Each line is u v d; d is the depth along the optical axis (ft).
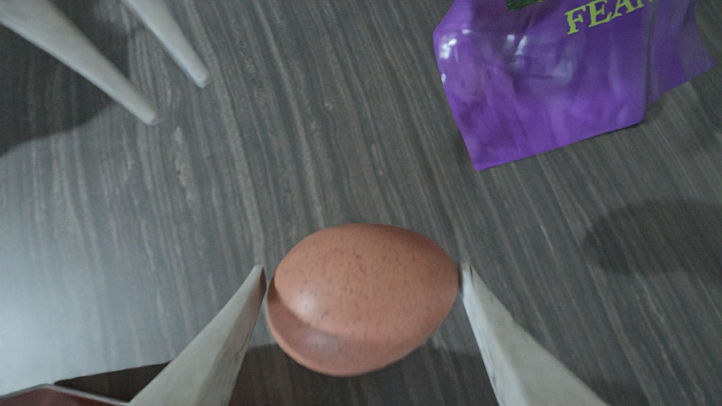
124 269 1.036
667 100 1.185
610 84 1.070
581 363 0.979
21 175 1.105
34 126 1.147
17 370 0.965
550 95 1.131
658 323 1.006
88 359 0.974
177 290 1.022
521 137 1.133
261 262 1.043
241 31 1.241
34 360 0.972
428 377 0.969
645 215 1.085
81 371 0.966
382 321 0.400
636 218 1.083
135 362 0.973
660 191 1.105
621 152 1.137
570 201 1.095
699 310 1.016
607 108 1.102
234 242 1.057
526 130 1.138
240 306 0.405
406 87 1.190
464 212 1.084
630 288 1.031
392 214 1.081
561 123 1.134
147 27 0.318
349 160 1.124
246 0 1.274
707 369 0.976
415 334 0.419
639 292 1.028
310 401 0.952
